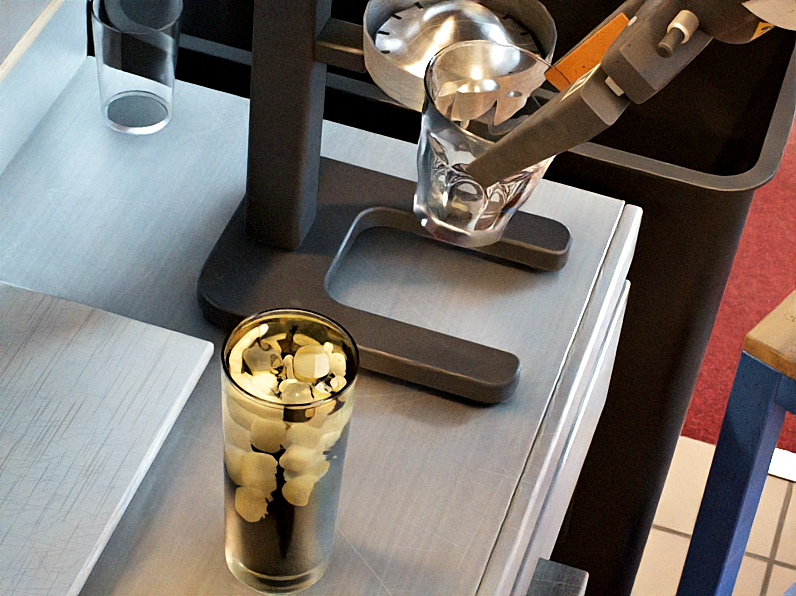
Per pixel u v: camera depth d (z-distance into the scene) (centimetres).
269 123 134.5
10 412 130.6
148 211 146.6
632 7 111.0
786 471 238.0
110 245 143.9
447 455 132.6
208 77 163.3
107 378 133.3
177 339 136.3
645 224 159.3
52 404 131.3
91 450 128.9
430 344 136.2
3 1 111.5
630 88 100.1
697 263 160.5
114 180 148.7
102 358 134.5
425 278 144.1
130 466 128.2
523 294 143.8
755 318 256.1
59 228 144.6
